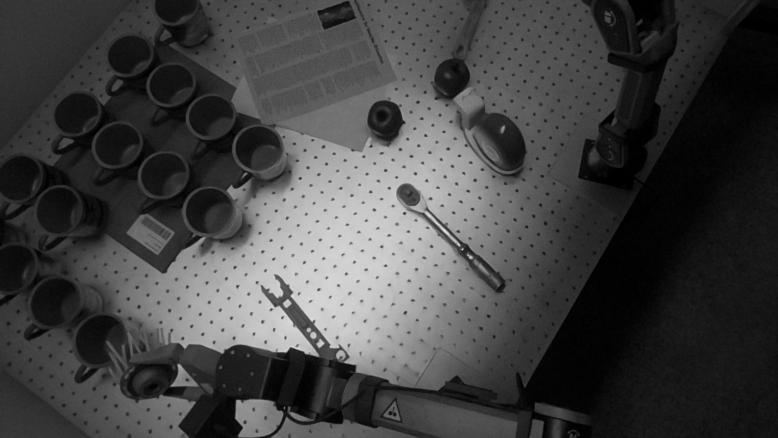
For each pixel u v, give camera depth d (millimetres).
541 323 1044
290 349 717
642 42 787
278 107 1152
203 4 1217
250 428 1006
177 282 1071
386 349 1036
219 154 1129
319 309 1056
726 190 1923
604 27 776
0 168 1033
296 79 1169
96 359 987
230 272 1075
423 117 1147
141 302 1063
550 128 1138
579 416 591
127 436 1006
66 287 1039
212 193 1046
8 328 1054
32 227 1101
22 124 1153
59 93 1170
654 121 949
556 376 1783
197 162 1125
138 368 793
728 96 2007
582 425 592
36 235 1097
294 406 708
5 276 1029
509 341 1037
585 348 1802
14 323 1057
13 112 1118
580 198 1101
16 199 1046
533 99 1153
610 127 938
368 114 1099
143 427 1009
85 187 1115
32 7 1029
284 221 1098
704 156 1954
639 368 1785
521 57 1177
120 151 1117
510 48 1182
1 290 982
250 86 1165
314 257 1080
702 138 1970
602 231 1085
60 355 1041
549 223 1090
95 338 1014
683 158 1953
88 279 1075
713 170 1941
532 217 1093
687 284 1848
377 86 1164
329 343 1035
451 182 1113
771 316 1819
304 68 1175
